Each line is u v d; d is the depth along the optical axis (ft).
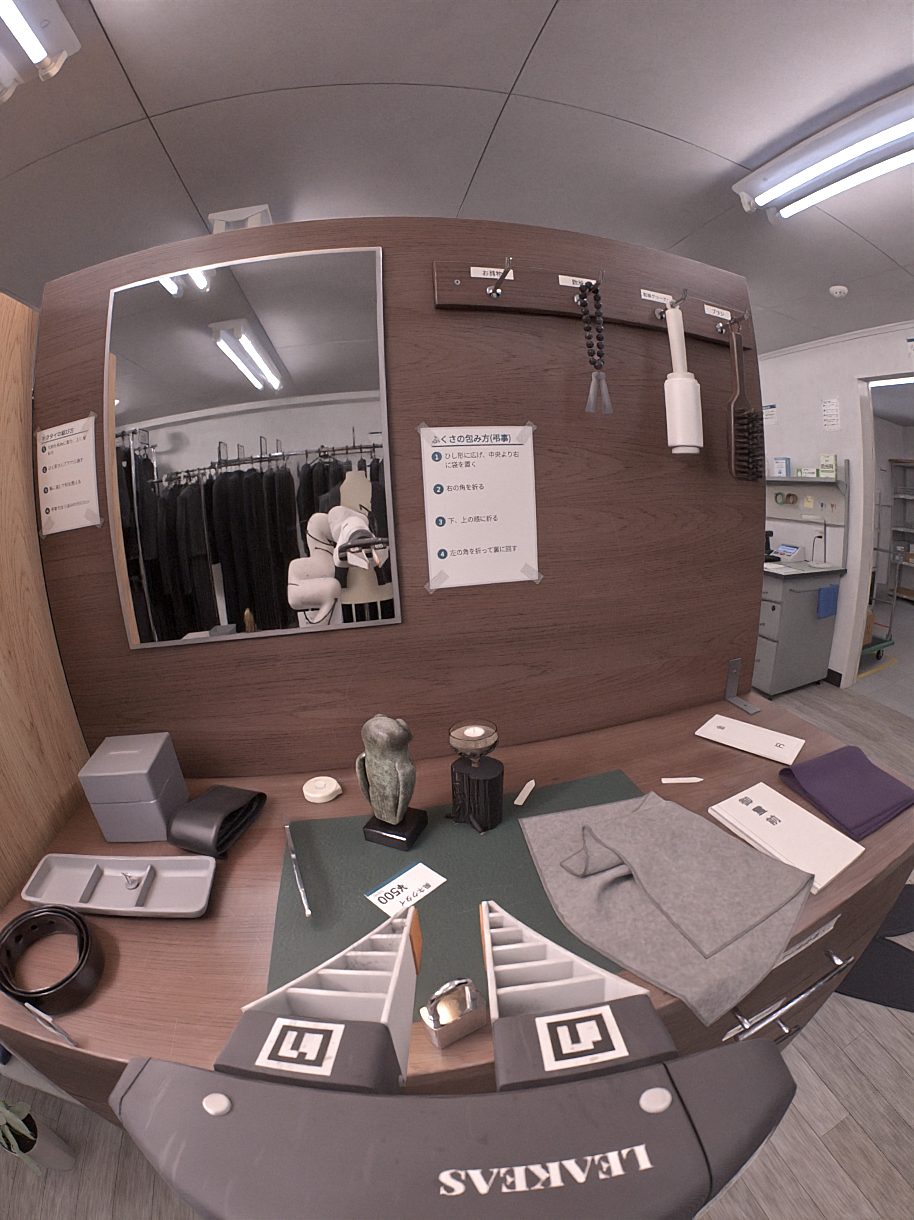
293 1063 0.220
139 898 1.226
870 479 7.236
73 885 1.230
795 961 1.163
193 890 1.361
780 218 3.233
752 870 1.307
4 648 1.448
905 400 10.013
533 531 2.202
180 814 1.596
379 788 1.669
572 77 2.055
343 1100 0.174
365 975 0.351
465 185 3.859
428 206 4.276
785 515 9.563
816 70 1.101
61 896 1.154
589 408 1.959
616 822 1.685
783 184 2.646
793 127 1.932
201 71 1.487
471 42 1.701
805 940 1.099
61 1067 0.648
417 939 0.465
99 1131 1.196
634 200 3.950
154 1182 0.957
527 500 2.163
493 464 2.094
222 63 1.480
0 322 1.184
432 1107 0.172
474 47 1.759
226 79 1.675
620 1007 0.267
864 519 7.390
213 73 1.557
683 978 0.964
